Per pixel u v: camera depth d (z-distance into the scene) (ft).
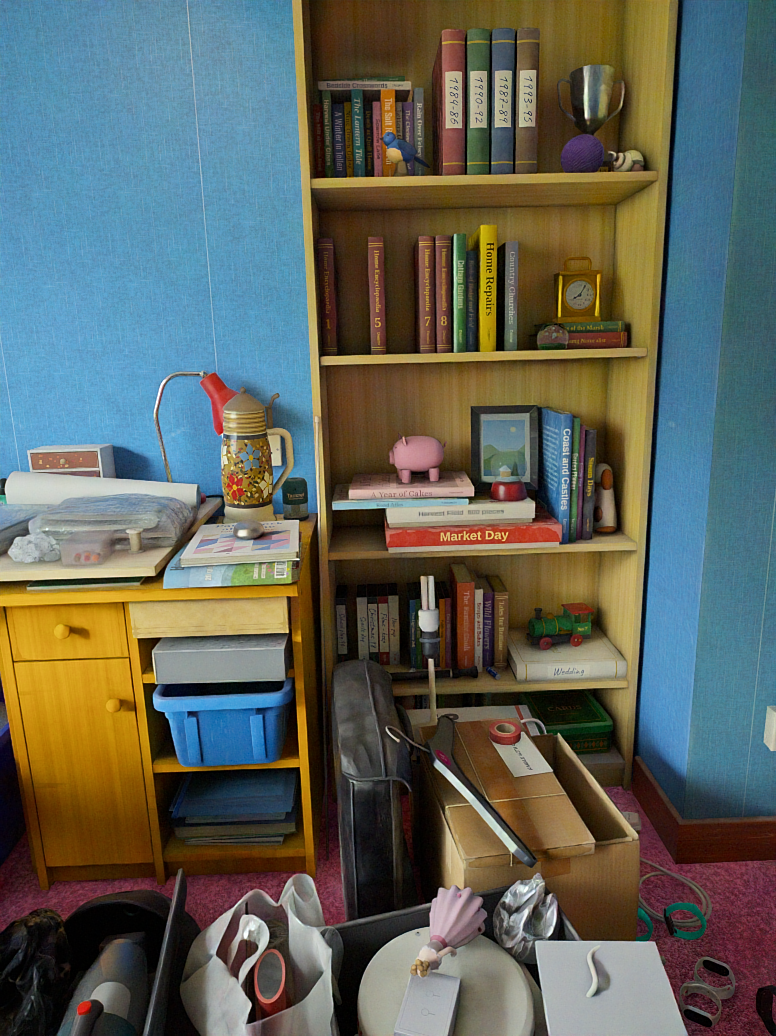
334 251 5.372
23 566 4.213
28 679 4.549
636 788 5.742
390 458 5.550
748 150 3.995
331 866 5.096
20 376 5.857
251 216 5.626
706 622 4.651
